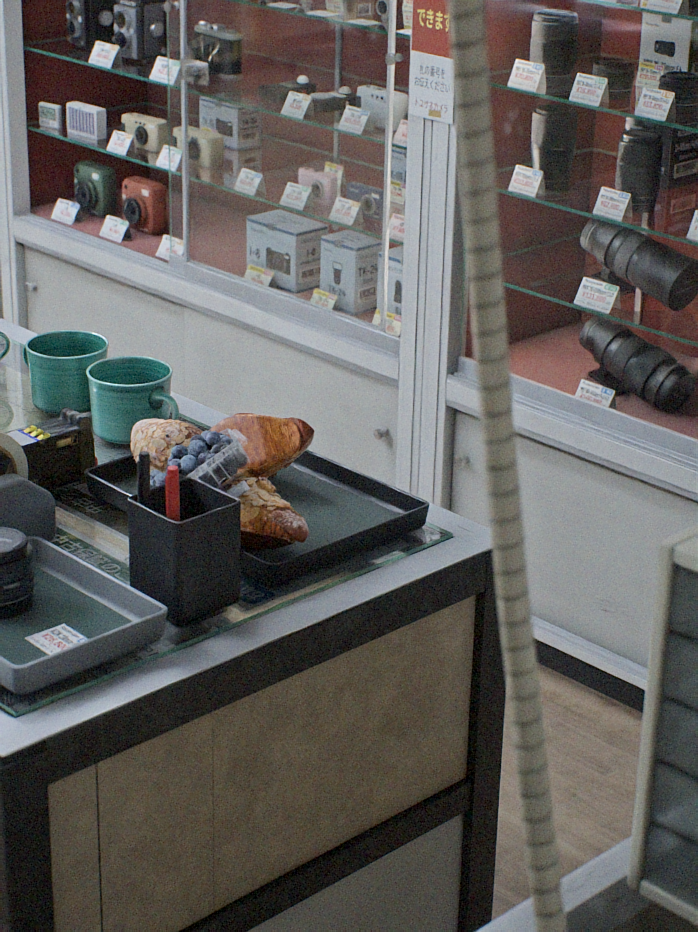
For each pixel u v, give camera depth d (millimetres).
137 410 2028
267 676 1671
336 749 1789
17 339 2363
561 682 3468
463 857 1987
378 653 1790
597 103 3150
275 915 1787
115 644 1610
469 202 932
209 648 1649
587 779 3172
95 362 2073
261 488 1780
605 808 3094
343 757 1800
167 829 1657
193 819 1677
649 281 3245
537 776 1019
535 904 1043
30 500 1783
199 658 1633
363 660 1777
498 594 996
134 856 1638
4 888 1534
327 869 1822
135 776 1609
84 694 1573
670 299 3230
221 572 1690
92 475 1910
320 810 1800
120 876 1633
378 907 1912
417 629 1821
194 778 1662
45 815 1533
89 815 1586
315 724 1756
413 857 1929
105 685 1587
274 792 1744
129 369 2097
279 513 1757
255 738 1703
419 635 1826
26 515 1786
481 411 967
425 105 3338
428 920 1981
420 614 1797
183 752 1642
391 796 1872
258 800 1732
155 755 1618
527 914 1314
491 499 978
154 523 1659
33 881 1546
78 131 4259
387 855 1896
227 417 1935
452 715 1902
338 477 1952
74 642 1634
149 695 1577
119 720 1560
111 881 1627
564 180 3342
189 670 1613
